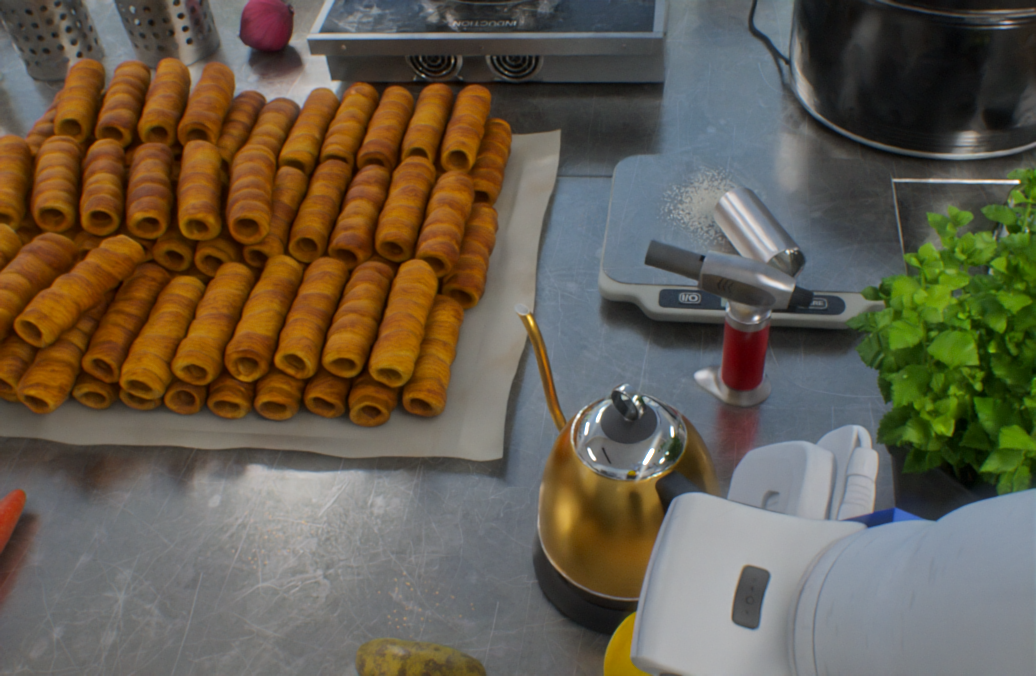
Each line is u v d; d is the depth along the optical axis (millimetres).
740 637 357
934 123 1154
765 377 976
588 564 780
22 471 984
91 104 1209
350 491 939
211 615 863
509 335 1049
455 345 1027
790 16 1445
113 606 876
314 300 996
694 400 983
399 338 953
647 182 1168
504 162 1217
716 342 1032
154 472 972
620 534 753
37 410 968
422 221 1097
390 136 1183
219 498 945
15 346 987
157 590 883
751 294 886
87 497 957
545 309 1082
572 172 1239
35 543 926
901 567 318
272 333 986
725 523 373
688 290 1045
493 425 960
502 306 1085
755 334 916
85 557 912
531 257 1123
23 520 945
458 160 1185
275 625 852
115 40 1541
